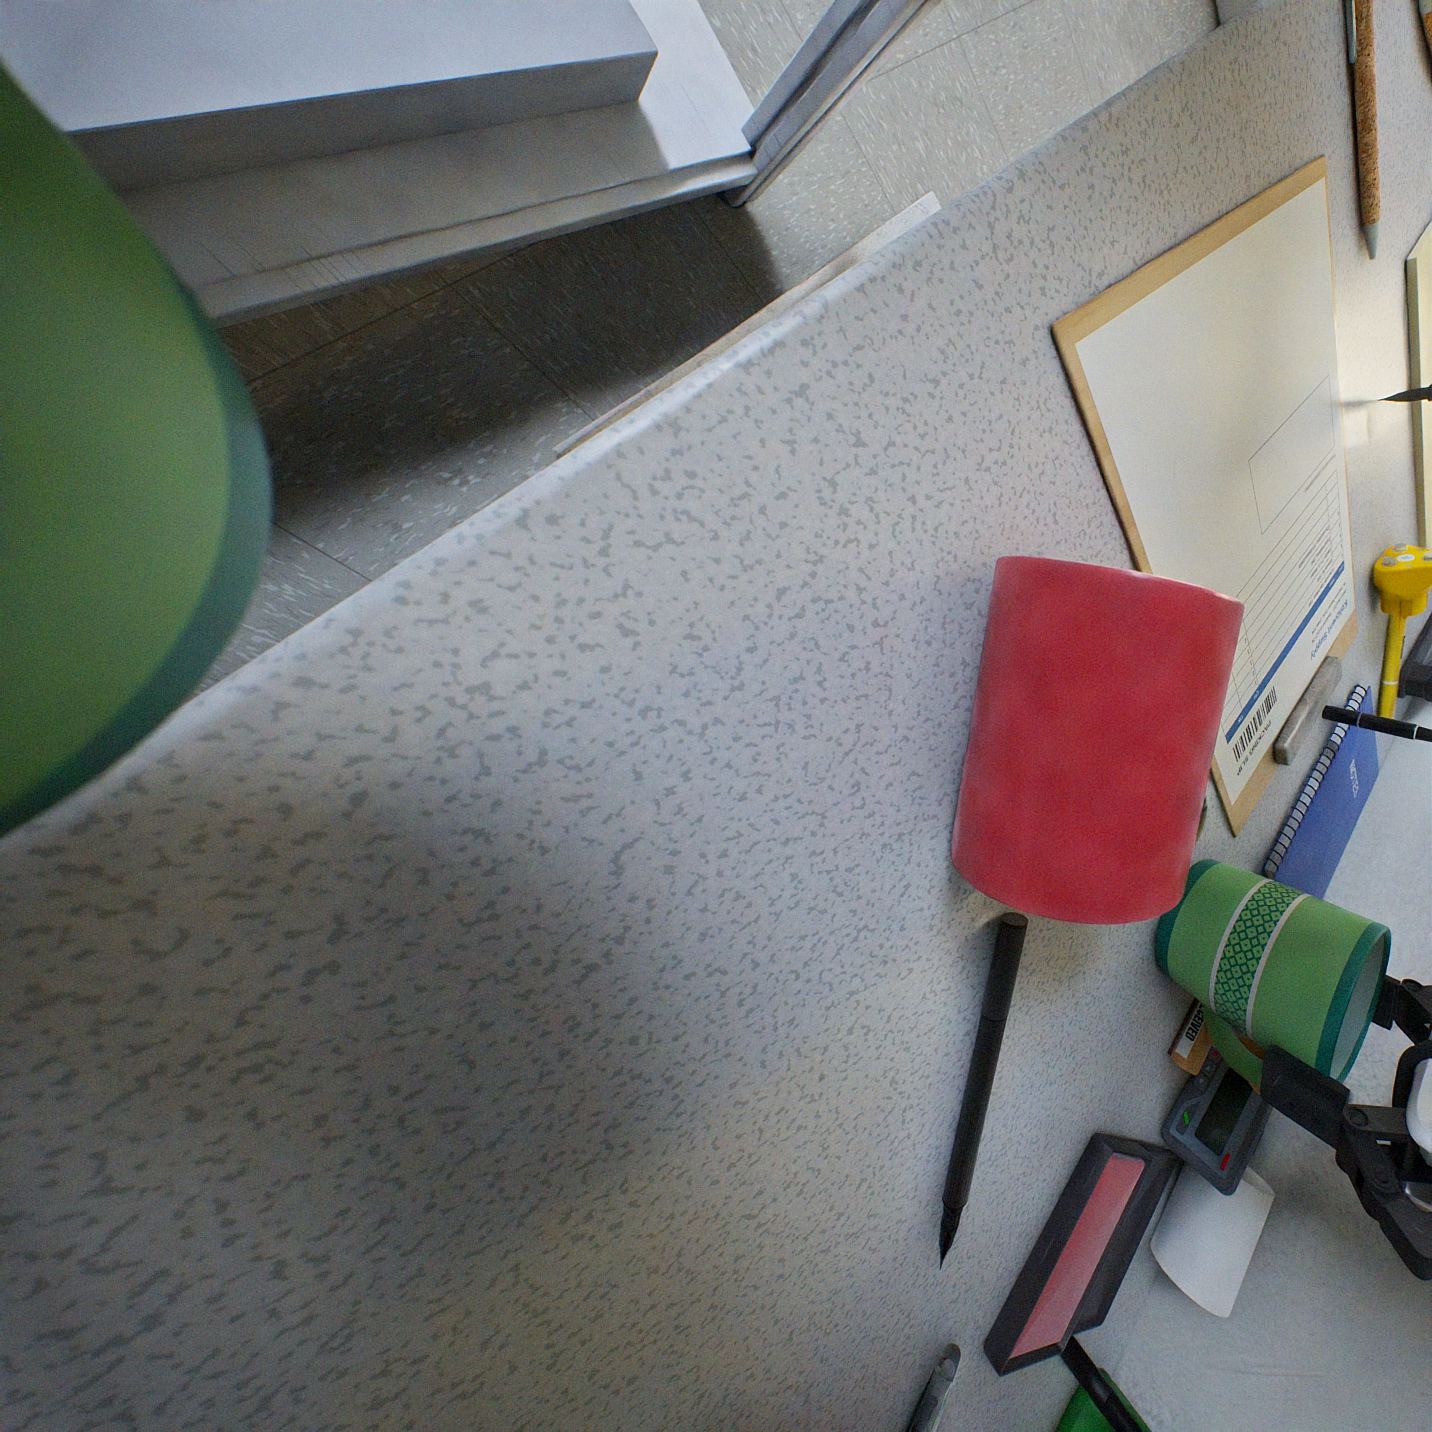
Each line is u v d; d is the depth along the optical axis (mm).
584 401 733
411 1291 120
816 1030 180
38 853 80
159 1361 98
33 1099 84
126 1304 94
